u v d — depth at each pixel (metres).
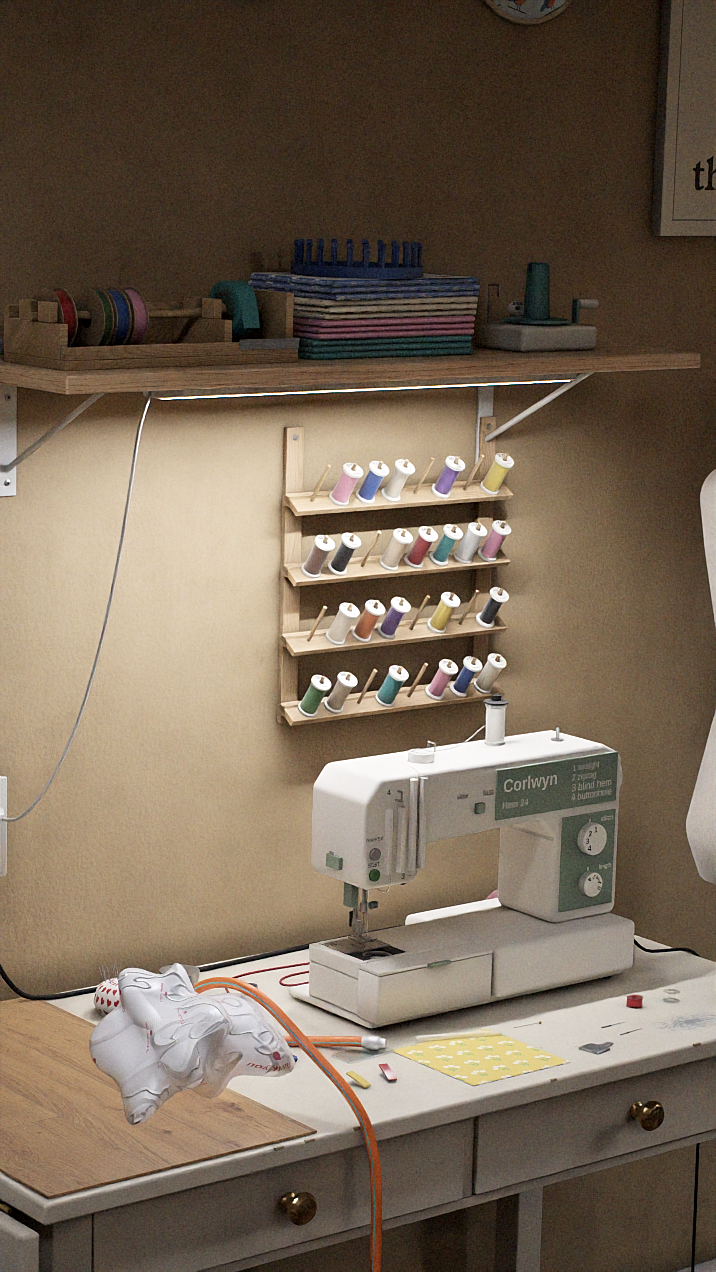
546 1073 3.049
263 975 3.371
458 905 3.422
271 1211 2.853
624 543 3.767
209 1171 2.756
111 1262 2.737
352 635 3.468
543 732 3.410
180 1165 2.745
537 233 3.587
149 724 3.331
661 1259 4.032
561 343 3.352
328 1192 2.896
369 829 3.145
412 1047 3.119
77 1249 2.706
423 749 3.245
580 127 3.605
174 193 3.237
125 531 3.268
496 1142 3.034
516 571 3.655
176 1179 2.732
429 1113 2.926
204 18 3.226
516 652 3.677
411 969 3.166
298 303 3.157
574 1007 3.281
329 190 3.373
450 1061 3.076
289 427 3.383
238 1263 2.843
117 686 3.294
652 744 3.859
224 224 3.287
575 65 3.583
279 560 3.413
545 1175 3.089
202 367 3.000
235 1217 2.825
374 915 3.595
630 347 3.452
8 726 3.210
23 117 3.099
